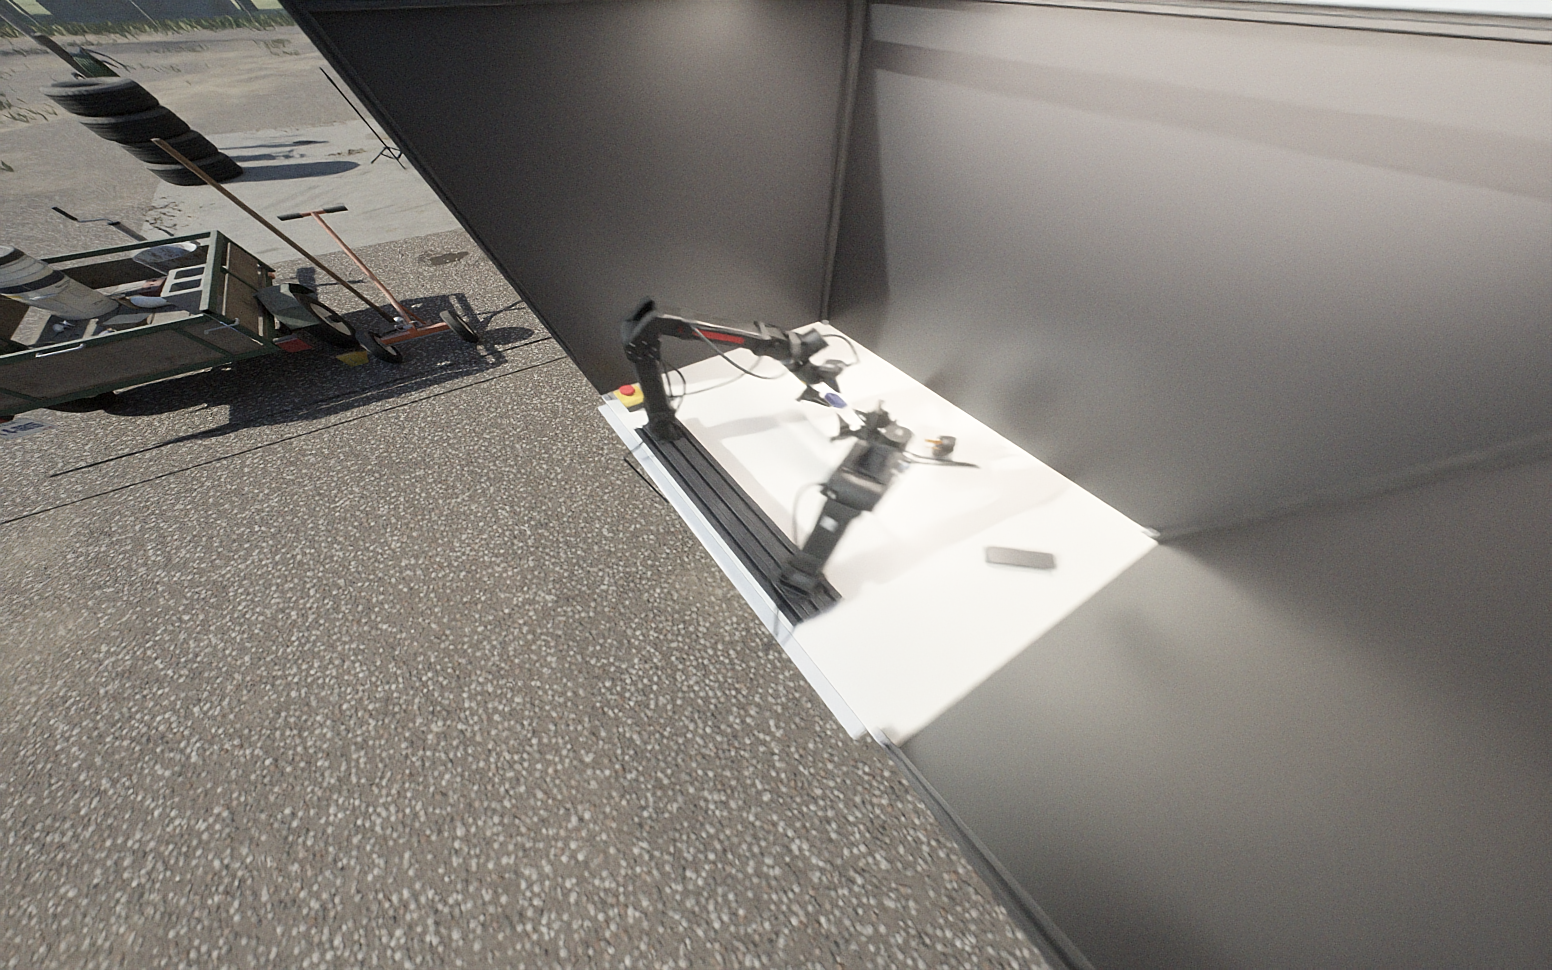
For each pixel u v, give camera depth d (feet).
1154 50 1.525
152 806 4.012
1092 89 1.718
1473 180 1.211
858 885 3.685
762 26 2.094
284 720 4.459
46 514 6.063
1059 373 2.668
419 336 8.047
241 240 11.614
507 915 3.566
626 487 6.388
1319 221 1.476
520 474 6.541
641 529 5.929
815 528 1.878
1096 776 1.167
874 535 2.872
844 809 4.009
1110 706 1.429
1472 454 1.531
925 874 3.730
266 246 11.387
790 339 2.562
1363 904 0.628
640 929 3.517
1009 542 2.840
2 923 3.531
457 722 4.451
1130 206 1.860
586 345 3.212
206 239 11.649
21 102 21.810
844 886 3.681
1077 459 2.992
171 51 32.217
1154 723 1.234
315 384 7.776
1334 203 1.427
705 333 2.268
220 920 3.544
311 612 5.181
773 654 4.886
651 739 4.360
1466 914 0.564
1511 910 0.546
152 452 6.773
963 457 3.312
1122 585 2.444
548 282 2.646
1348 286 1.517
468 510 6.122
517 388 7.811
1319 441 1.861
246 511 6.102
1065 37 1.684
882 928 3.524
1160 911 0.769
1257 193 1.547
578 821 3.950
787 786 4.118
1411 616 1.076
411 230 12.046
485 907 3.596
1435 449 1.603
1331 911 0.641
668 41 1.962
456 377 7.965
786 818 3.967
